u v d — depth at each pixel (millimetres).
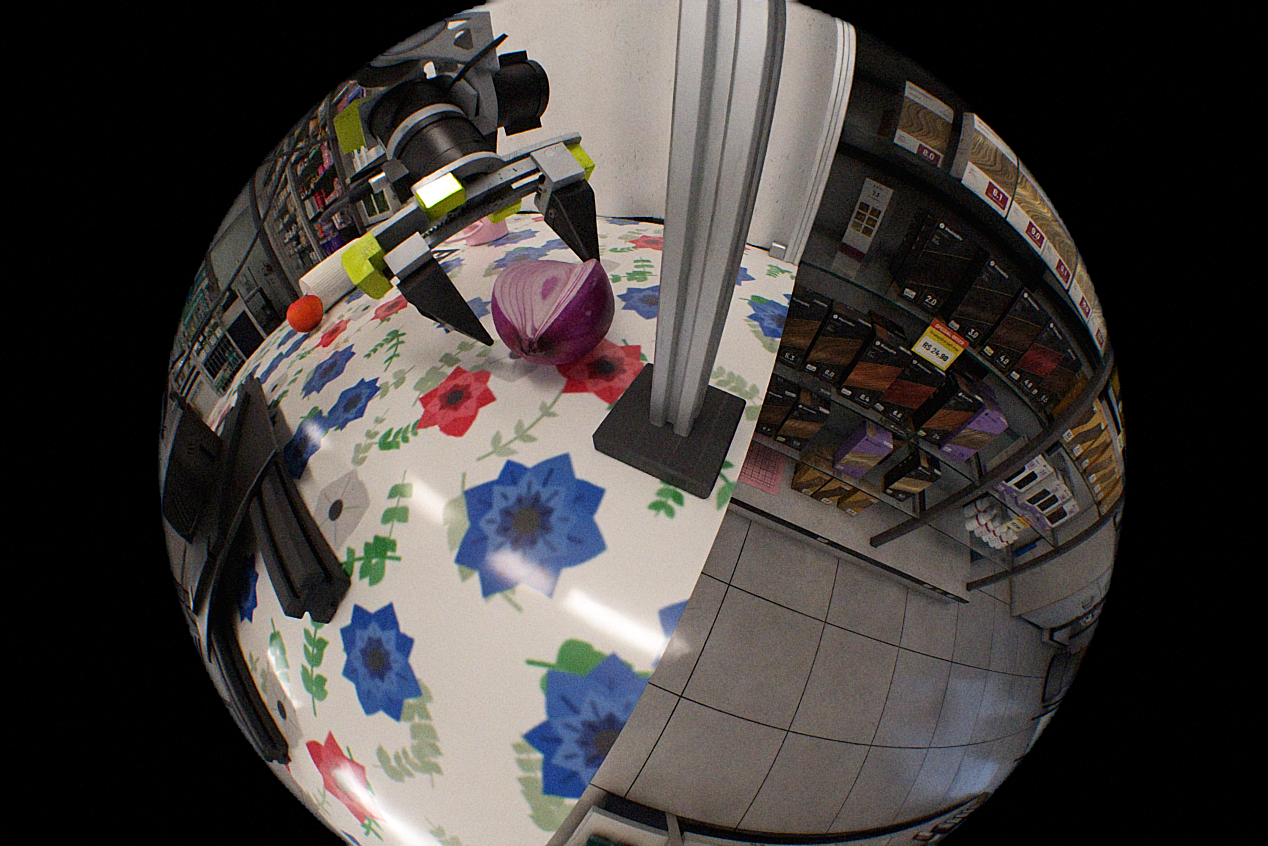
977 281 228
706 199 56
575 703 86
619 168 291
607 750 77
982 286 227
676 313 84
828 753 594
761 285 246
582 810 517
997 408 359
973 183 122
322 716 58
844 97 103
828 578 930
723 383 169
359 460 135
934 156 160
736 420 140
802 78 113
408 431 146
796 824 446
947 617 795
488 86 74
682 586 111
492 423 150
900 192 379
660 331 93
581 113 234
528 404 157
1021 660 545
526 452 141
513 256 275
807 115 153
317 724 54
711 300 75
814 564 960
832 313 451
